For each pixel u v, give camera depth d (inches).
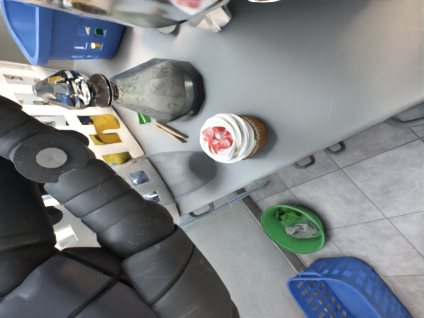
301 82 8.20
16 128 2.39
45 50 12.04
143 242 2.54
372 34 6.54
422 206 37.59
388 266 43.93
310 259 55.15
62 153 2.44
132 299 2.24
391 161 38.49
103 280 2.23
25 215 2.38
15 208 2.40
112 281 2.27
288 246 52.93
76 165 2.48
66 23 11.67
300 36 7.77
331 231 49.40
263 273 50.06
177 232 2.84
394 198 39.84
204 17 9.59
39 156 2.36
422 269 40.34
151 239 2.58
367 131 39.44
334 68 7.40
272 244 56.20
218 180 12.65
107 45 14.22
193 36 10.75
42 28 10.96
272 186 55.93
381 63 6.60
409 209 38.89
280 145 9.51
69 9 3.70
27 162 2.34
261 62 8.96
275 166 9.99
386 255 43.56
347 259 48.78
